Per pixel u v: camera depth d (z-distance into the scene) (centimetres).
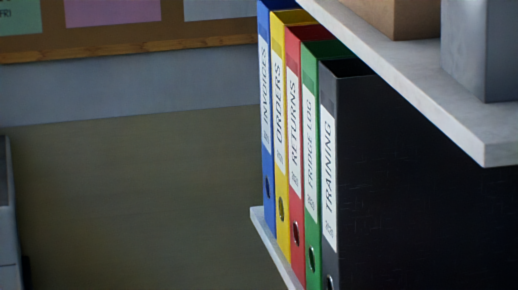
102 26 222.7
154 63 228.5
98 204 234.6
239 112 234.6
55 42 221.9
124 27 223.6
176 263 241.6
